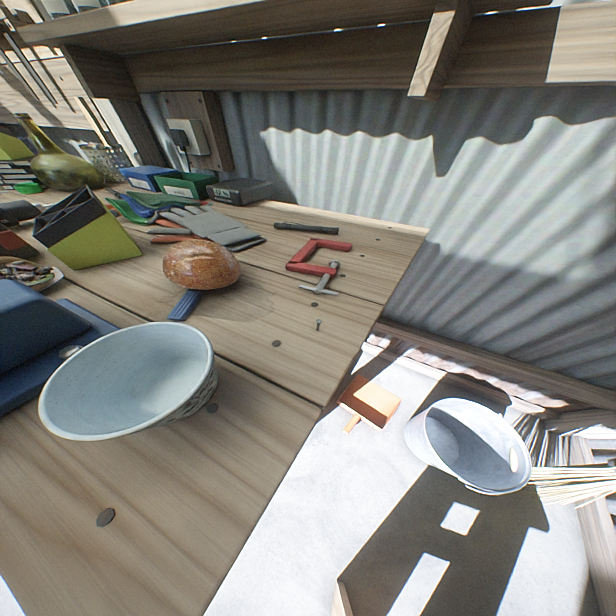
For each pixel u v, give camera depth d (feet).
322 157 1.713
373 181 1.698
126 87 1.741
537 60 0.898
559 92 1.025
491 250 1.693
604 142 1.083
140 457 0.460
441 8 0.717
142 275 0.975
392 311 2.790
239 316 0.790
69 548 0.362
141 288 0.903
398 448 2.653
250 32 1.137
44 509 0.397
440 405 2.517
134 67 1.668
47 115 2.460
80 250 0.946
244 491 0.422
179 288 0.908
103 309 0.800
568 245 1.471
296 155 1.790
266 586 1.855
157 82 1.678
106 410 0.437
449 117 1.242
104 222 0.919
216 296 0.874
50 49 1.793
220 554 0.361
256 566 1.936
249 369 0.633
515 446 2.085
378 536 2.090
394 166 1.560
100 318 0.717
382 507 2.247
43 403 0.355
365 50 1.085
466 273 1.926
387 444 2.683
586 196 1.240
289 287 0.930
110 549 0.362
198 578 0.342
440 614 1.768
